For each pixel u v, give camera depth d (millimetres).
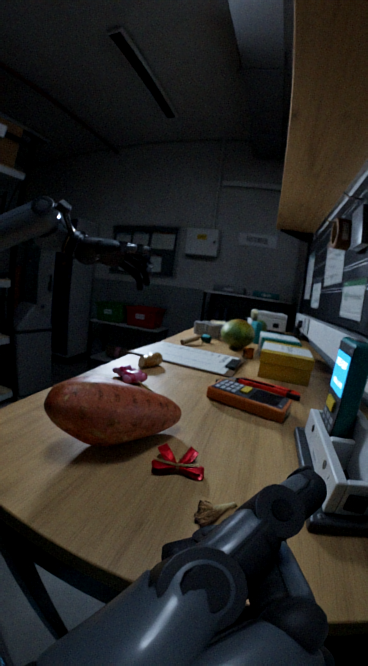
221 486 275
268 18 738
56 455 282
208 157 2712
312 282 1455
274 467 317
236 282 2857
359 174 769
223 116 2144
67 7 736
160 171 2899
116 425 287
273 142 2161
